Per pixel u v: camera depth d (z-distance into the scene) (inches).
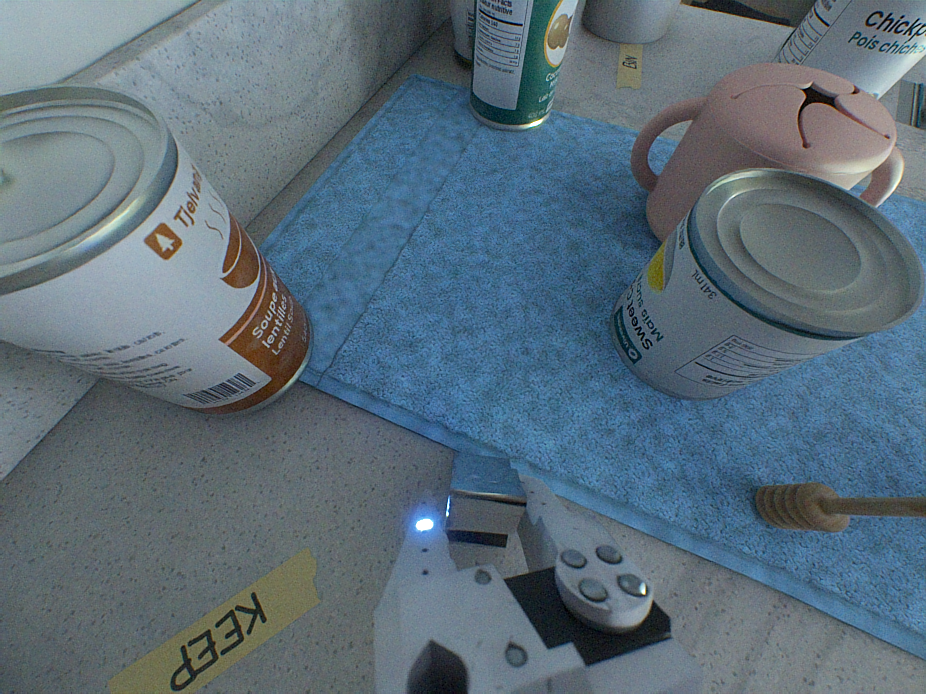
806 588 6.07
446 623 2.94
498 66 9.88
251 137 8.75
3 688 5.47
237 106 8.13
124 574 6.15
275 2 8.02
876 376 7.86
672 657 2.80
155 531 6.44
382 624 3.11
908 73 13.70
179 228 4.08
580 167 10.75
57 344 4.03
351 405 7.54
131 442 7.13
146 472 6.88
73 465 6.92
